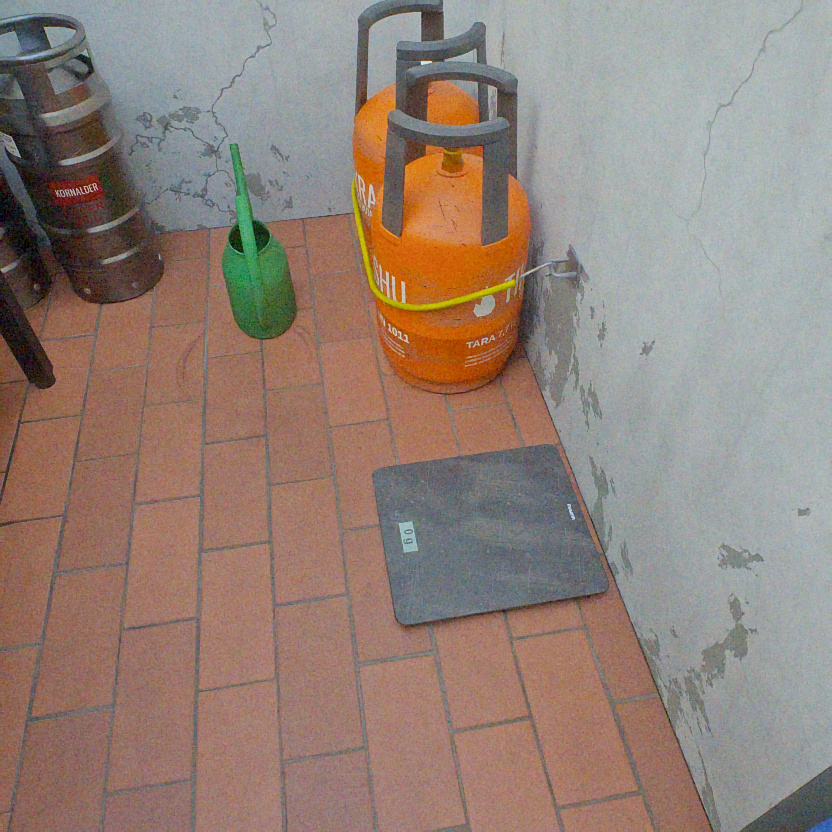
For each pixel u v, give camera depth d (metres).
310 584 1.244
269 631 1.189
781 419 0.714
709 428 0.855
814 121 0.612
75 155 1.469
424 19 1.505
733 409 0.798
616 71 0.973
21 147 1.446
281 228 1.937
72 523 1.332
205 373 1.585
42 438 1.467
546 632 1.183
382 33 1.649
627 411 1.091
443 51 1.322
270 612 1.211
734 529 0.830
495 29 1.511
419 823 1.002
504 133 1.131
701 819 1.000
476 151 1.497
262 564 1.271
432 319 1.358
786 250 0.671
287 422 1.487
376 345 1.635
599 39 1.013
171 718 1.099
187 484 1.387
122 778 1.045
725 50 0.724
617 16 0.949
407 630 1.187
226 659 1.159
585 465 1.316
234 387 1.554
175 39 1.587
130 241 1.661
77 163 1.476
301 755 1.062
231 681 1.135
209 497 1.366
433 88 1.486
